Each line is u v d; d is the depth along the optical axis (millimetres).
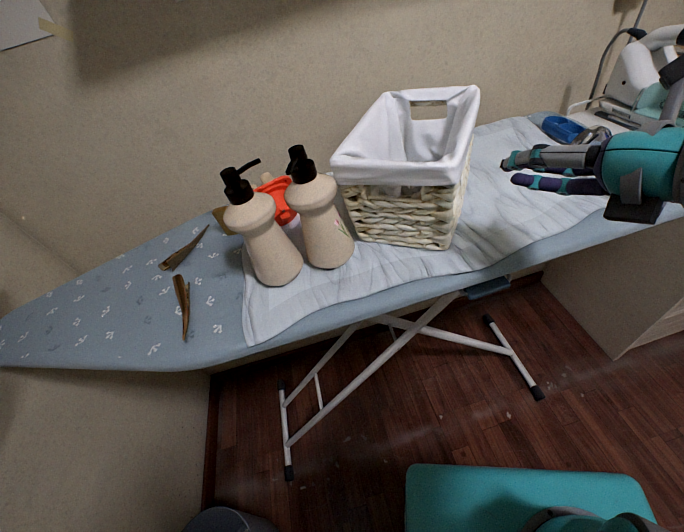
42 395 602
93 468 657
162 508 808
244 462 1084
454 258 405
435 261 408
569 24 622
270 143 665
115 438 738
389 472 978
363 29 552
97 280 541
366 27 551
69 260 748
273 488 1011
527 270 1287
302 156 327
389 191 383
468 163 469
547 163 252
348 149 376
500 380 1102
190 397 1100
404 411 1099
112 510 668
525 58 654
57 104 521
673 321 899
